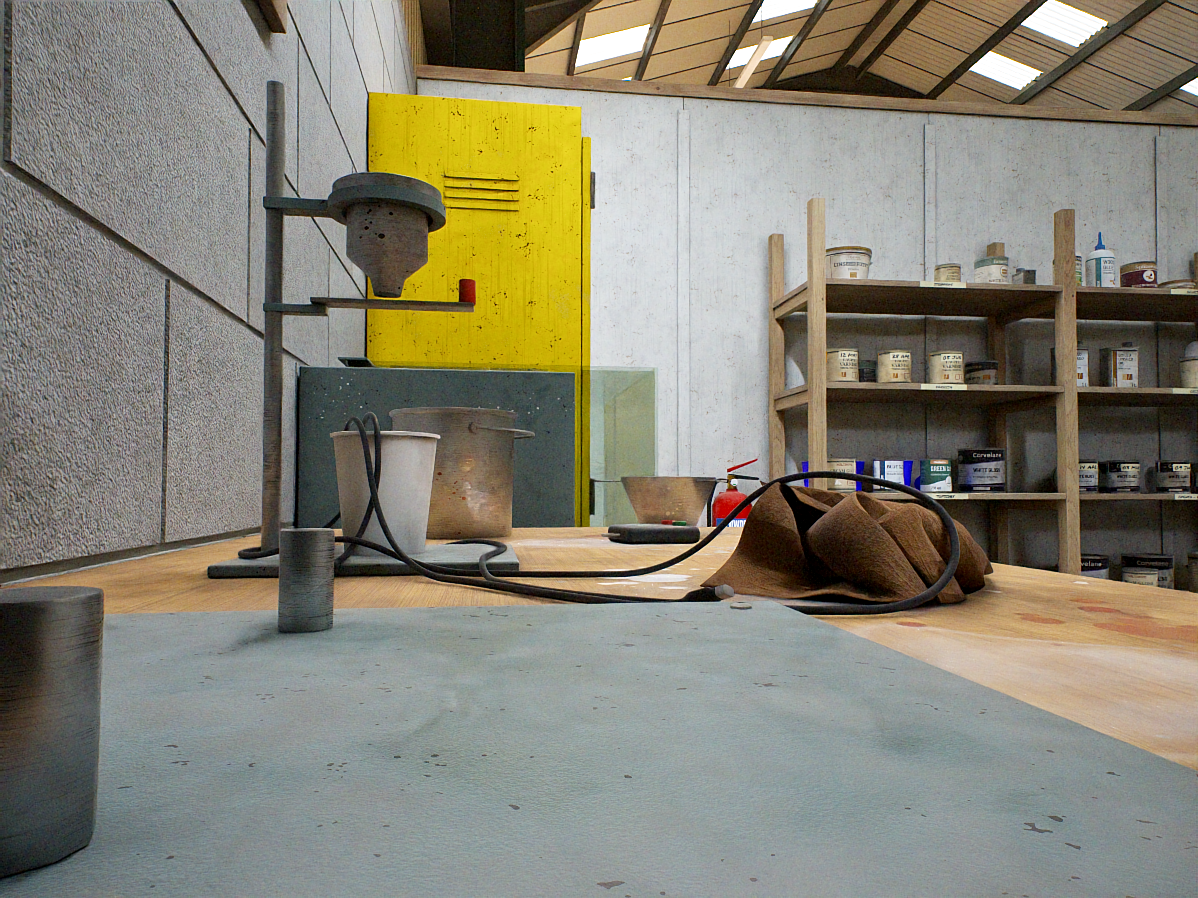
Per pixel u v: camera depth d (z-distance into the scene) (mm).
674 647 219
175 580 469
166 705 162
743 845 98
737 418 3070
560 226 1808
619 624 256
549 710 157
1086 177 3300
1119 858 96
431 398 1146
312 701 164
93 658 99
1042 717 155
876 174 3180
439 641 228
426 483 561
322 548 245
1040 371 3245
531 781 119
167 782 120
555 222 1807
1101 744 139
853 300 2906
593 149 3030
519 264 1793
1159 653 267
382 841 99
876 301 2922
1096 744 139
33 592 99
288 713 155
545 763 127
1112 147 3320
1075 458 2764
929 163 3202
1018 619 334
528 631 243
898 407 3159
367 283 1748
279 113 564
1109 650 271
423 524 562
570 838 100
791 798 113
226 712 156
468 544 649
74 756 97
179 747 136
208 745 137
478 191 1786
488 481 863
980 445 3175
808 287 2693
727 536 902
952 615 343
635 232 3041
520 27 5907
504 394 1160
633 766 126
